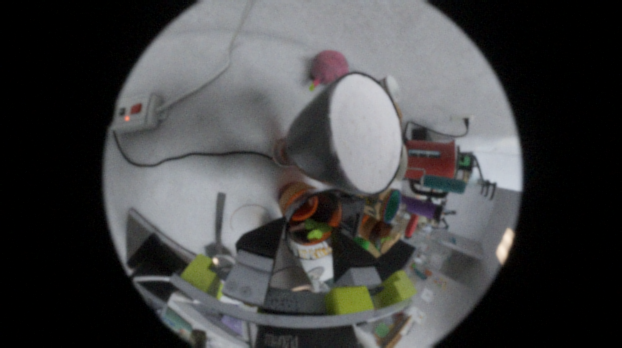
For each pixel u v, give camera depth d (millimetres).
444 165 206
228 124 135
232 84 123
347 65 137
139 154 60
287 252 130
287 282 84
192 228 121
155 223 81
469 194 1409
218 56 95
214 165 134
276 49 136
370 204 226
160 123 76
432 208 294
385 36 99
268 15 75
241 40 102
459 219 1588
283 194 152
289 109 173
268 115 160
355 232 230
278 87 157
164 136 84
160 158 86
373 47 135
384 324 560
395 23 64
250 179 163
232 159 146
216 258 140
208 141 125
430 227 1602
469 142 358
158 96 61
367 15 67
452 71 89
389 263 889
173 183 102
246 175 159
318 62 132
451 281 705
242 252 52
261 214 177
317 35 129
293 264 111
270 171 176
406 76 186
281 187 188
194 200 123
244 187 160
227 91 122
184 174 111
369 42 125
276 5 58
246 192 162
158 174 86
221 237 136
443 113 262
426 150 252
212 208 138
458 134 349
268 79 146
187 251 112
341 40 136
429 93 205
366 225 246
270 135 167
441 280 848
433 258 1676
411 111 353
